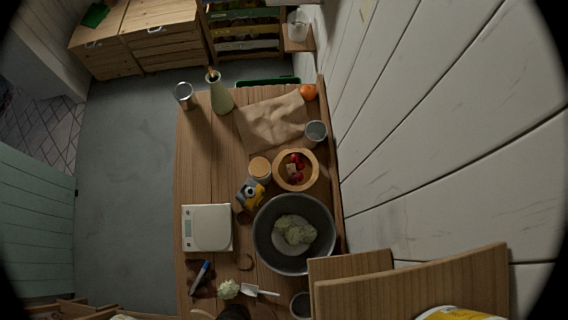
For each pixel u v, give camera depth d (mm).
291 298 821
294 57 2007
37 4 1263
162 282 1640
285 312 847
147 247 1714
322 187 990
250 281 882
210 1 1533
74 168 1889
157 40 1731
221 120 1072
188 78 2139
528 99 174
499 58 204
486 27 212
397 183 483
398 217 480
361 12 565
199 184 991
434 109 343
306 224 944
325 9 903
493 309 179
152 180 1868
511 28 177
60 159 1912
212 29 1783
